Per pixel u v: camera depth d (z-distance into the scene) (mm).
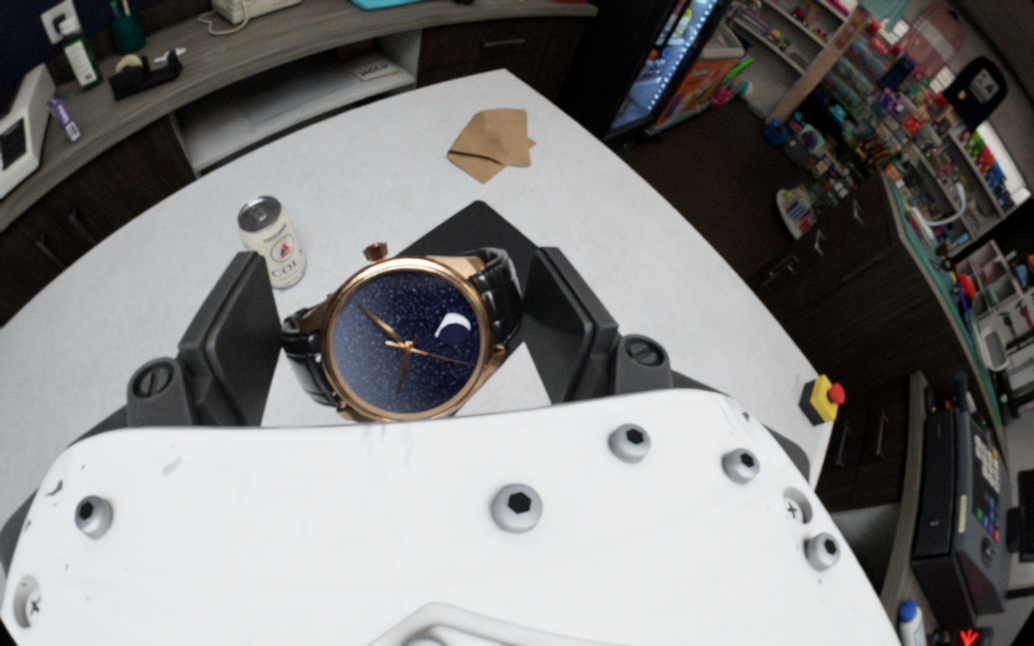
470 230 549
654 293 595
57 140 299
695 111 2647
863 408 781
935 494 374
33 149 240
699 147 2600
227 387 58
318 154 548
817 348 886
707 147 2654
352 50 874
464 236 541
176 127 527
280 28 565
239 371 64
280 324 94
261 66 524
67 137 302
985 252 1824
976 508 280
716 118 3089
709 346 576
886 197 734
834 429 844
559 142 724
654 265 626
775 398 567
